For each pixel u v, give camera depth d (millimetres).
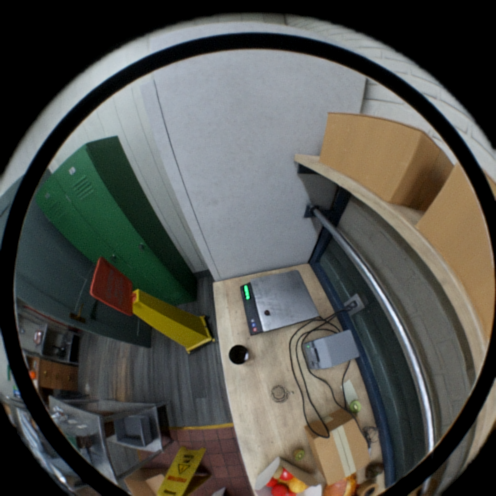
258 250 712
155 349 1422
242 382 544
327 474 232
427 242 104
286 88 161
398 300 355
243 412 477
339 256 631
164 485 371
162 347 1438
